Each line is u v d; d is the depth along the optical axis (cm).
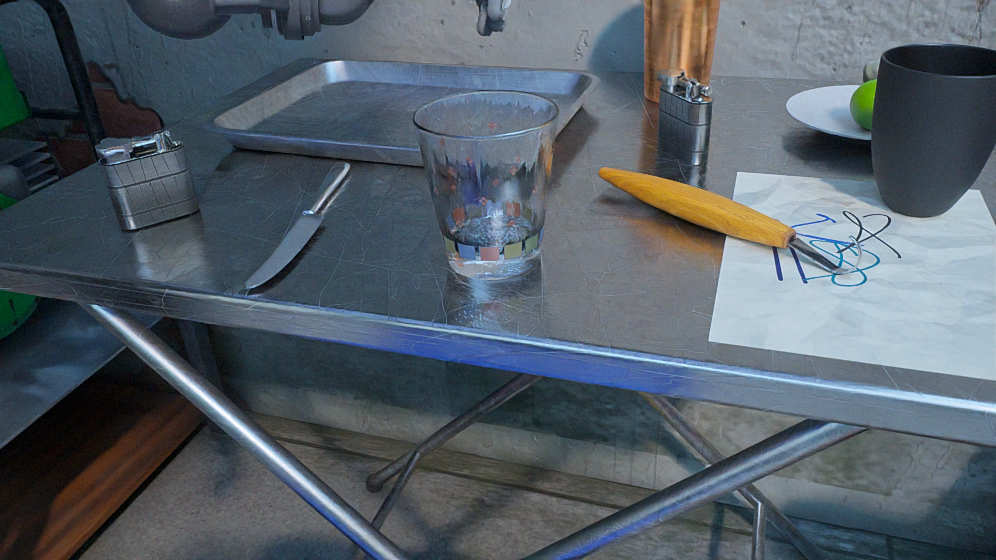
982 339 44.0
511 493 130.4
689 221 57.4
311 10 51.3
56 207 65.7
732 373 42.9
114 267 56.1
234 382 148.8
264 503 131.0
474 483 132.8
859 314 46.7
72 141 131.4
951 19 83.7
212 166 72.2
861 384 41.2
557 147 72.4
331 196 65.1
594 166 68.1
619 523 60.6
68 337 122.3
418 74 89.9
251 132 72.2
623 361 44.7
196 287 53.1
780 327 45.9
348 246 57.2
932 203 55.3
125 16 115.9
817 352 43.6
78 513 124.2
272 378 145.0
